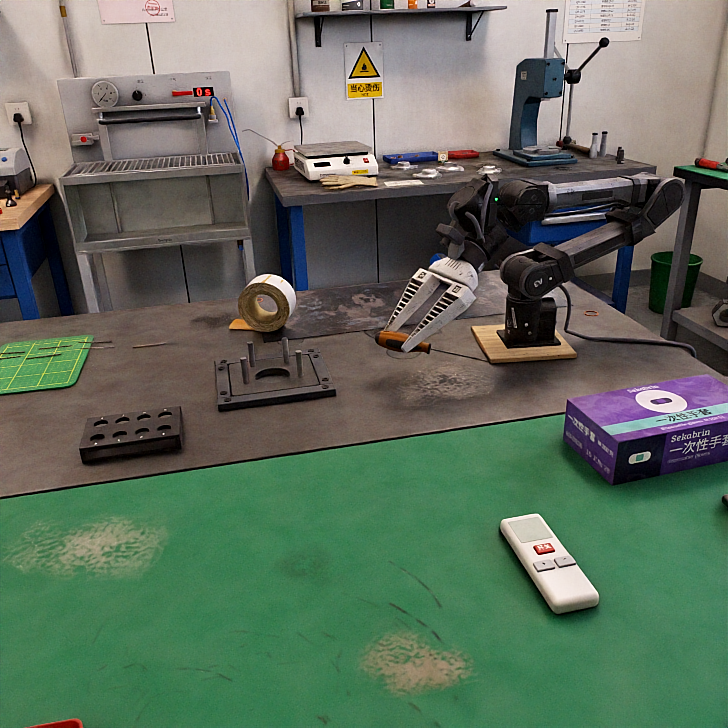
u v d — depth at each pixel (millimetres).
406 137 3352
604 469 887
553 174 2833
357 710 594
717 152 3638
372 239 3527
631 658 633
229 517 845
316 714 592
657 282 3539
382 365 1225
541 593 705
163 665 645
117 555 789
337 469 931
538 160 3018
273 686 620
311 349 1267
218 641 669
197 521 840
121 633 683
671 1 3364
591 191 1176
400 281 1643
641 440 857
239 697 610
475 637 662
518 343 1253
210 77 2917
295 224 2719
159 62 2984
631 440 852
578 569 716
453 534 800
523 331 1243
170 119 2851
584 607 684
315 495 879
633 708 586
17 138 2984
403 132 3339
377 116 3281
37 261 2966
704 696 594
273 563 767
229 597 722
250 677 629
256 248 3414
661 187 1198
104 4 2849
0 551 802
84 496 896
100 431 1000
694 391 958
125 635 680
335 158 2890
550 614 685
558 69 2906
